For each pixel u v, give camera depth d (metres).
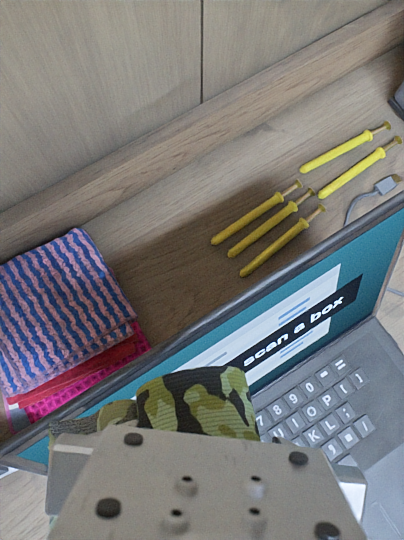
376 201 0.556
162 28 0.370
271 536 0.106
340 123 0.582
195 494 0.119
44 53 0.326
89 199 0.496
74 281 0.482
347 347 0.494
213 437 0.153
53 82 0.354
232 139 0.570
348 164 0.568
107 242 0.535
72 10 0.309
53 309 0.474
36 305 0.475
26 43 0.310
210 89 0.486
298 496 0.124
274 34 0.466
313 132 0.578
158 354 0.280
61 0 0.298
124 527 0.103
